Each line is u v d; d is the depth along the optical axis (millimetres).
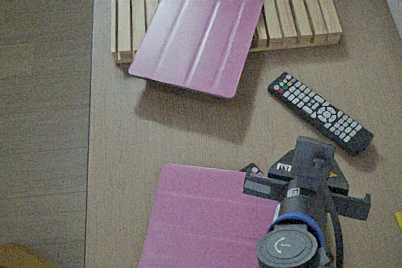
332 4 846
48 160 1747
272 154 738
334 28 817
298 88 780
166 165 712
